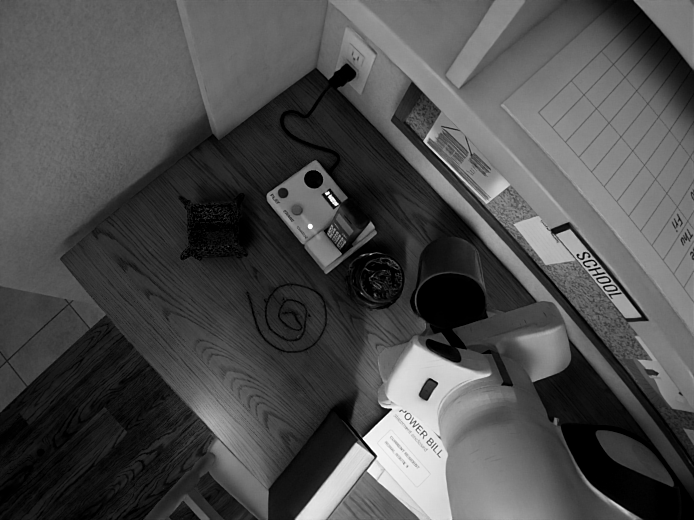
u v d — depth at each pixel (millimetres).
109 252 662
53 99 418
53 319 1330
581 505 210
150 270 668
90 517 1254
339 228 614
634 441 265
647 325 226
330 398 679
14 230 538
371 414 684
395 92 646
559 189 223
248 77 616
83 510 1254
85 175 573
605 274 225
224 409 653
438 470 674
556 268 628
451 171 662
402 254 732
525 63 233
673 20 111
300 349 683
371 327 705
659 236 227
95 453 1288
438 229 749
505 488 220
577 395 741
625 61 245
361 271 625
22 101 387
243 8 474
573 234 225
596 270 229
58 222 609
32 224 561
